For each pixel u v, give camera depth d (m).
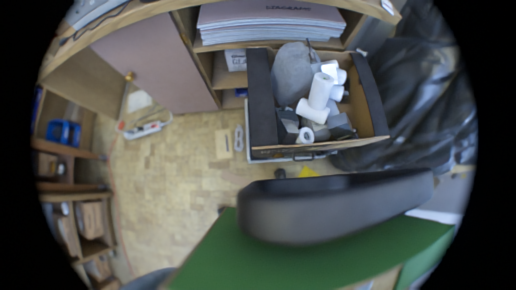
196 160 0.829
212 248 0.134
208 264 0.104
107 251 0.579
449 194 0.478
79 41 0.180
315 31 0.344
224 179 0.809
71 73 0.450
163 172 0.813
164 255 0.704
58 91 0.383
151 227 0.740
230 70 0.620
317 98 0.322
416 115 0.283
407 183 0.120
